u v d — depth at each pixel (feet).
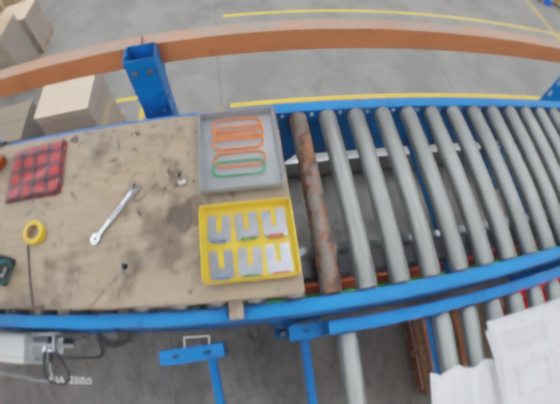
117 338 4.714
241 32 2.804
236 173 2.547
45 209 2.470
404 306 4.812
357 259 2.381
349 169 2.692
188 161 2.612
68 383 4.387
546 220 2.422
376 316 2.389
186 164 2.601
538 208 2.476
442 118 3.196
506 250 2.347
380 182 2.617
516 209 2.491
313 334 2.641
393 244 2.401
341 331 2.355
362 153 2.774
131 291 2.193
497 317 2.289
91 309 2.372
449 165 2.718
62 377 4.422
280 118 3.031
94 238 2.359
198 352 2.600
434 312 2.372
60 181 2.557
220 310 2.256
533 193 2.539
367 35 2.902
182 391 4.387
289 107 2.976
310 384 3.456
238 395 4.358
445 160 2.762
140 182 2.546
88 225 2.404
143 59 2.663
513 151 2.744
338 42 2.977
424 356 4.152
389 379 4.357
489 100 3.030
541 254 2.309
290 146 3.483
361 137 2.816
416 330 4.318
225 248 2.303
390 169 5.830
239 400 4.327
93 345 4.659
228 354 4.616
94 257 2.297
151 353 4.624
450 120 2.973
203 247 2.297
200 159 2.536
